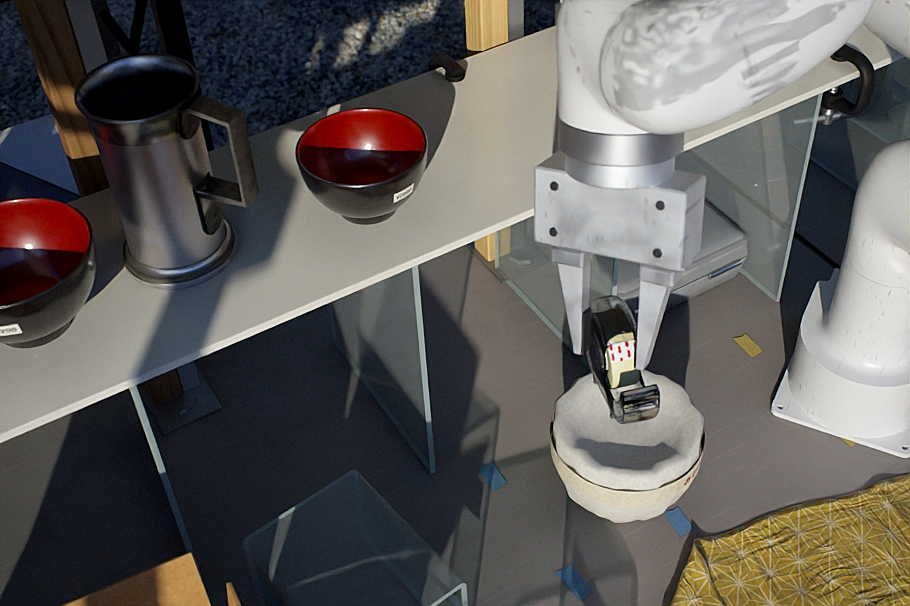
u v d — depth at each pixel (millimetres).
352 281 868
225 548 1027
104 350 827
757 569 988
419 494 1060
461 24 2868
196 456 1102
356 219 910
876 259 971
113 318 850
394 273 880
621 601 973
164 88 837
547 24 2879
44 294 771
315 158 919
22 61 2828
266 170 968
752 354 1164
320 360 1184
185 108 781
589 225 752
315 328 1217
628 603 971
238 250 898
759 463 1069
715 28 633
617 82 650
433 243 894
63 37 870
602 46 662
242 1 2989
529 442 1097
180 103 779
